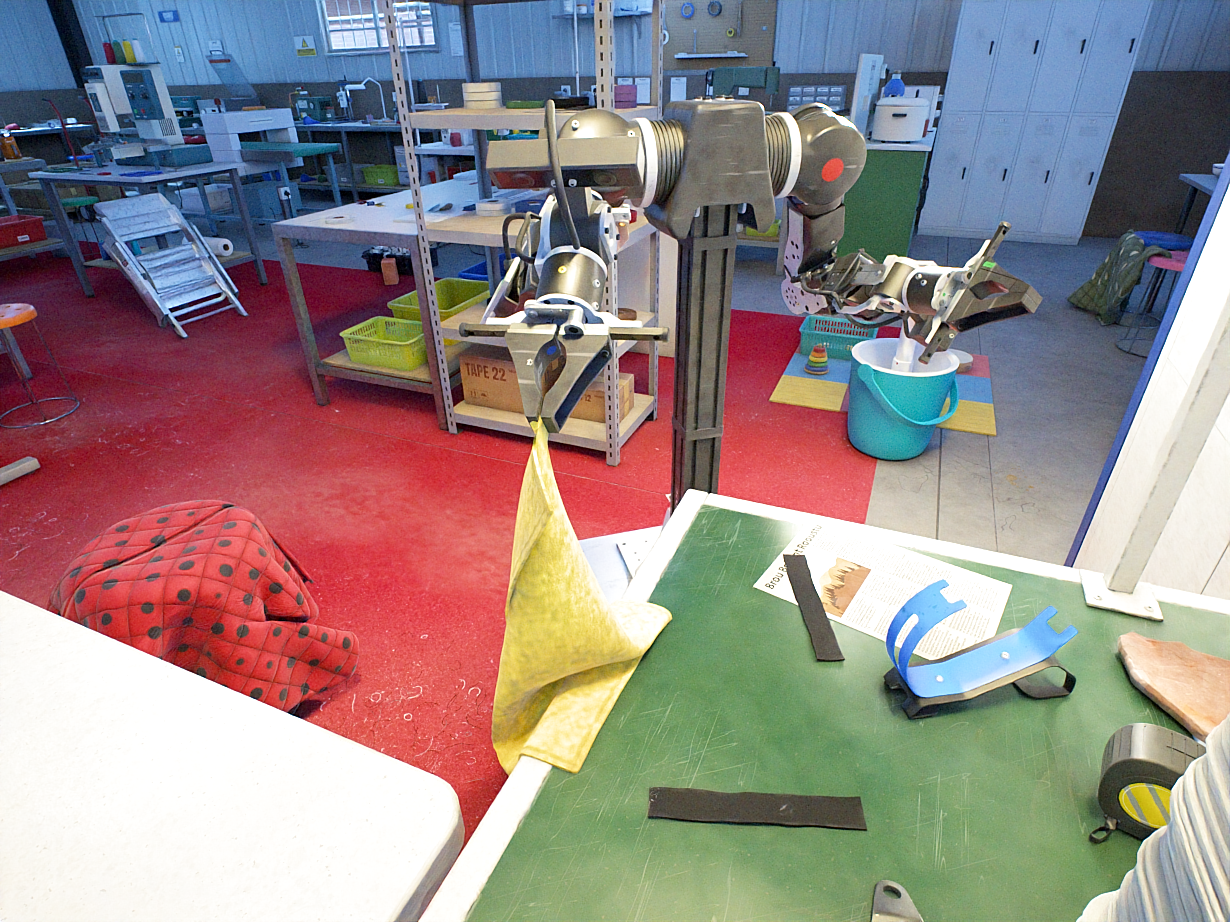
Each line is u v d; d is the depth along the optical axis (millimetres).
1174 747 487
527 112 2076
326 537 2173
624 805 546
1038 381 3118
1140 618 715
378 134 7838
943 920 467
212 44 8285
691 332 960
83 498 2401
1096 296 3878
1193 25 4889
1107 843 510
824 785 558
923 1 5441
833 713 619
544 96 6876
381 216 2715
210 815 554
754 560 812
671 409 2929
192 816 553
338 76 7838
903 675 597
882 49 5689
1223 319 601
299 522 2248
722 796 547
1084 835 516
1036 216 5368
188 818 552
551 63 6814
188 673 687
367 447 2687
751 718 616
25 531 2231
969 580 772
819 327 3795
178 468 2572
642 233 2329
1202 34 4892
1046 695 627
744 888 489
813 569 794
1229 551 1024
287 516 2280
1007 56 4968
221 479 2496
